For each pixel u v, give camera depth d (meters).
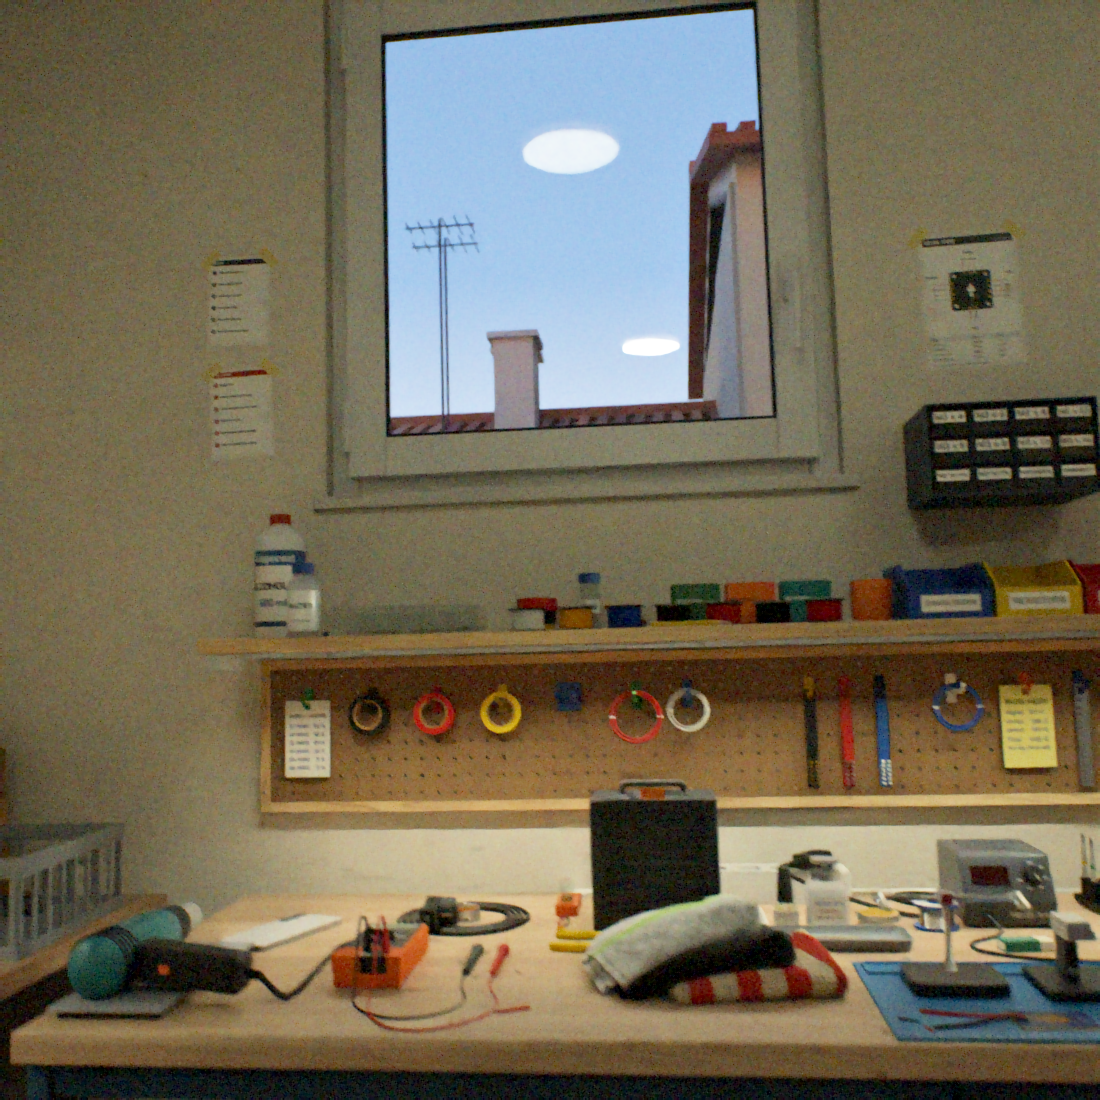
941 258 1.699
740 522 1.697
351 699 1.716
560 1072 1.023
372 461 1.778
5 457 1.849
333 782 1.707
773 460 1.724
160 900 1.699
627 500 1.720
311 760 1.702
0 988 1.290
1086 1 1.712
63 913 1.463
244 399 1.809
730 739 1.644
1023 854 1.412
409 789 1.692
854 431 1.690
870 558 1.669
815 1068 0.997
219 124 1.863
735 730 1.644
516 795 1.672
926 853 1.619
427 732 1.661
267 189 1.841
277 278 1.824
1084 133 1.693
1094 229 1.677
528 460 1.749
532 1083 1.052
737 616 1.526
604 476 1.758
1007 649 1.609
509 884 1.684
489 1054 1.032
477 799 1.679
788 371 1.714
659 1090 1.038
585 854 1.675
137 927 1.206
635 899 1.399
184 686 1.775
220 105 1.866
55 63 1.910
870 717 1.623
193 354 1.828
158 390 1.829
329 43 1.890
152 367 1.834
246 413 1.806
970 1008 1.074
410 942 1.259
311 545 1.773
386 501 1.753
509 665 1.693
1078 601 1.435
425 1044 1.039
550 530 1.730
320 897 1.665
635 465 1.736
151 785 1.765
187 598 1.788
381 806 1.694
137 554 1.805
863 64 1.743
